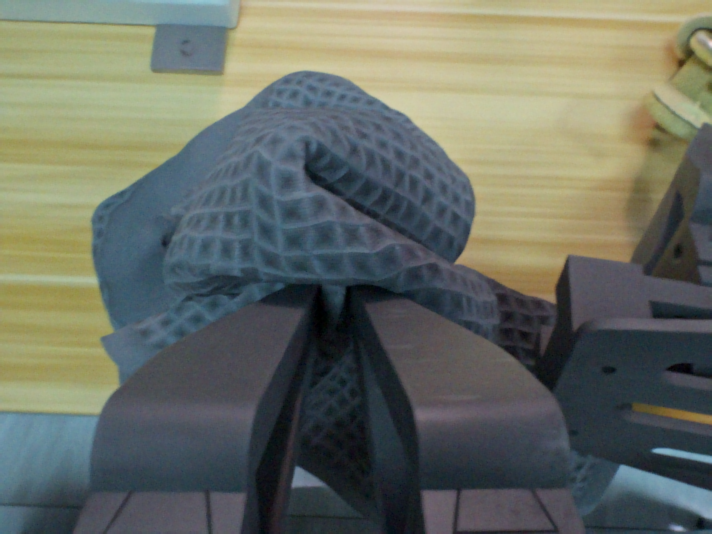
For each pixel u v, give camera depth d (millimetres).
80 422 942
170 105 231
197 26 237
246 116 168
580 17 245
